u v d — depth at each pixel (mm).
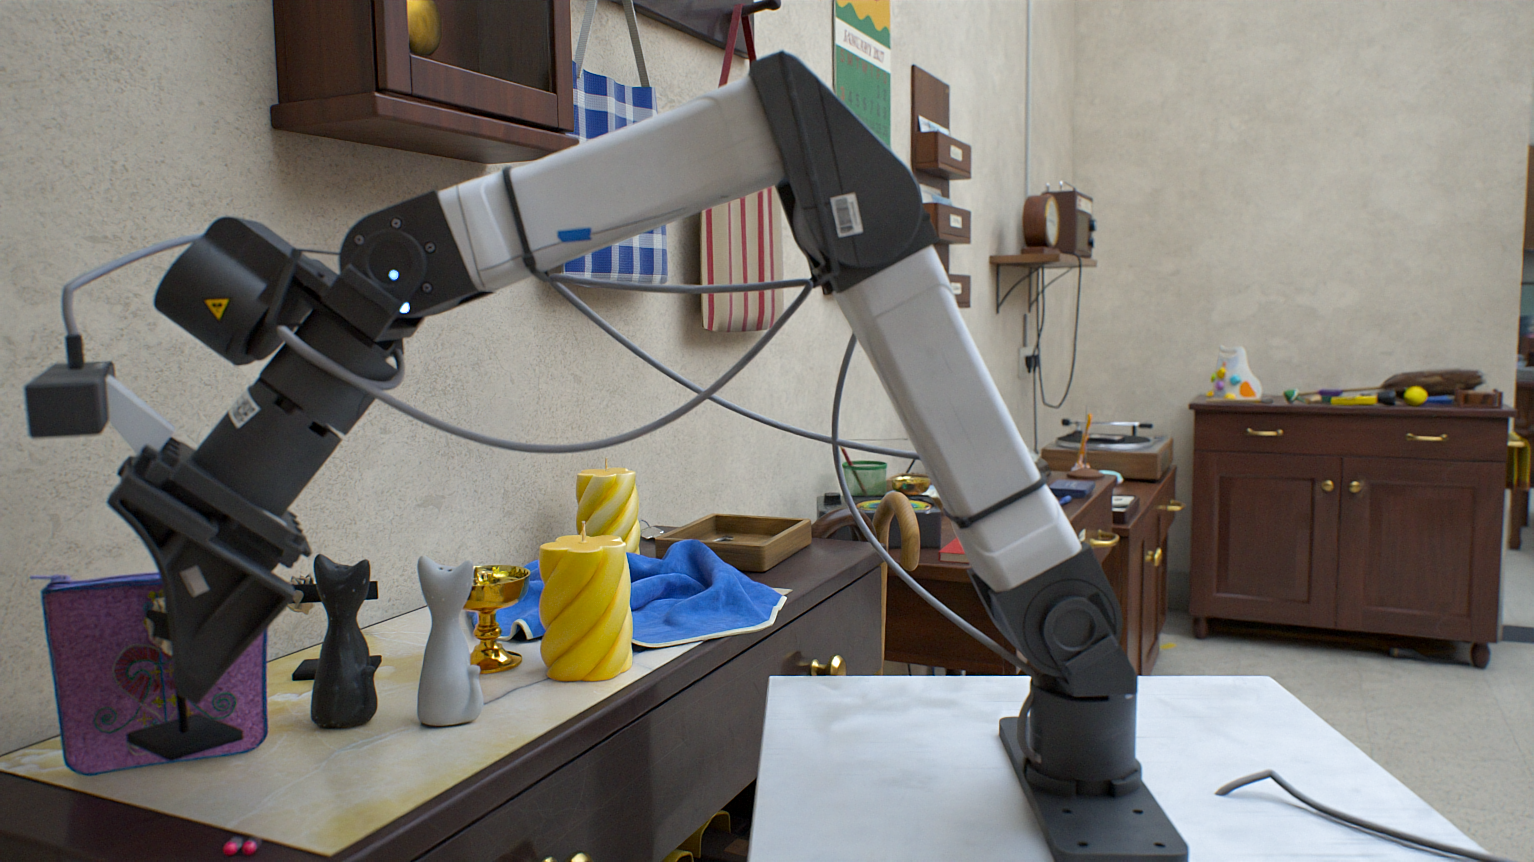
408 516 1089
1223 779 707
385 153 1047
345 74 901
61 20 771
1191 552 3744
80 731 686
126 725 695
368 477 1041
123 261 618
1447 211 3674
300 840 603
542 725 765
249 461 601
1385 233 3755
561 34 1091
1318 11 3772
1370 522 3516
